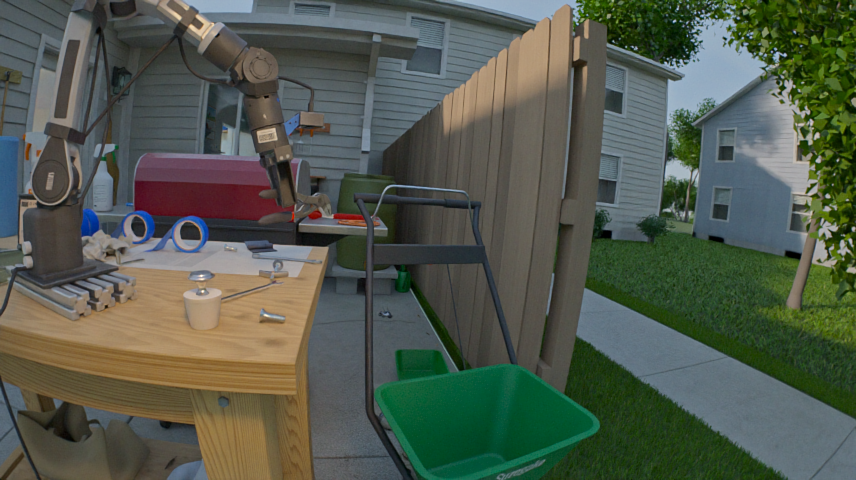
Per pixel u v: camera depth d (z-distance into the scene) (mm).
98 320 319
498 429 930
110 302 358
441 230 2860
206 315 354
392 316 2844
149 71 2992
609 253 7374
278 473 437
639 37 11262
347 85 3541
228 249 744
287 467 874
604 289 4178
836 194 1505
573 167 1277
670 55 14045
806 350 2161
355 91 3565
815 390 1607
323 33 3058
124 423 744
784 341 2452
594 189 1261
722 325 2922
